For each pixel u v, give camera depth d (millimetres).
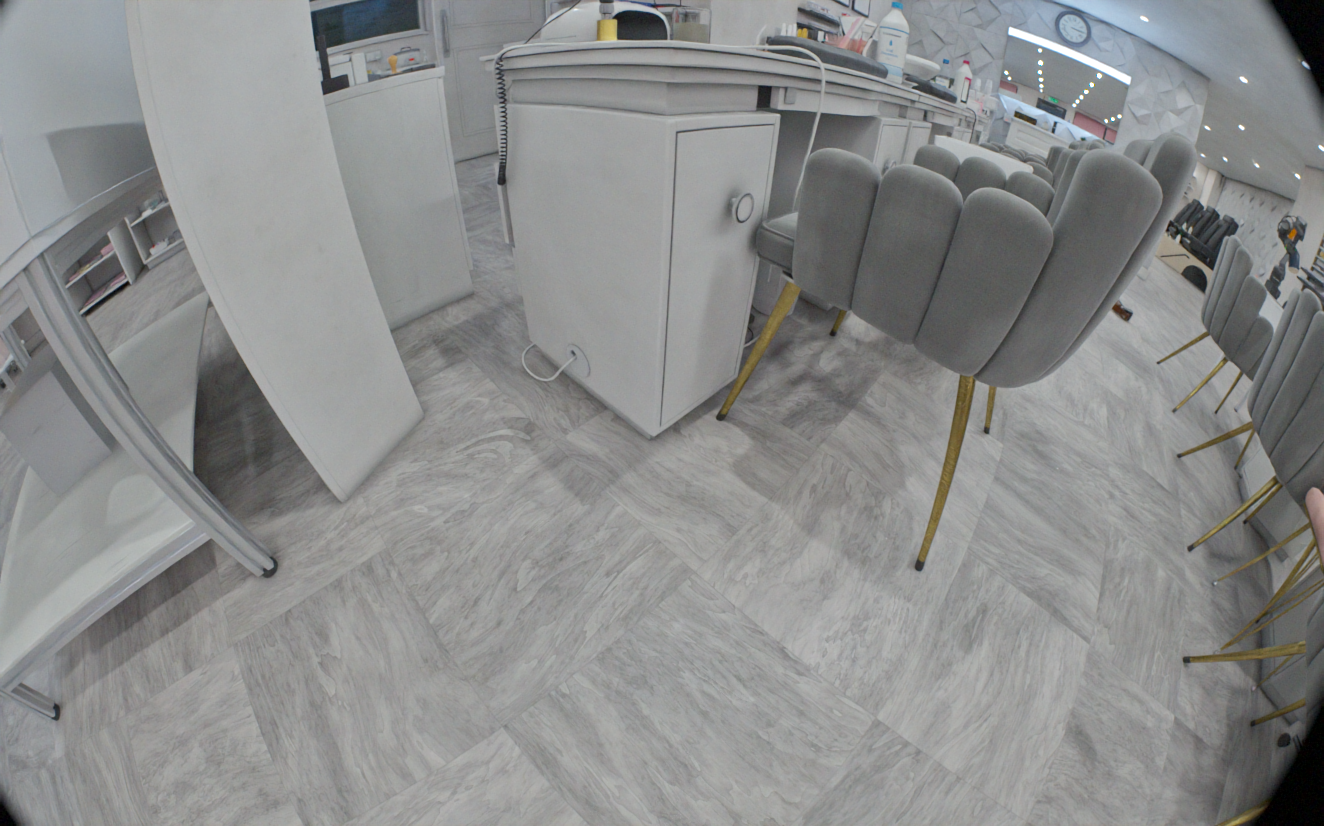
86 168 271
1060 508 783
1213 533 514
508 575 736
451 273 1338
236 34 305
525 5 2461
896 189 454
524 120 695
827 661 615
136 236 1984
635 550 780
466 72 2552
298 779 408
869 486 874
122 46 318
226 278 468
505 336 1253
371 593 685
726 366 968
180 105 289
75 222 256
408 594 693
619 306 770
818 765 488
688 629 671
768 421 1015
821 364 1172
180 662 486
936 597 675
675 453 946
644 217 613
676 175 554
